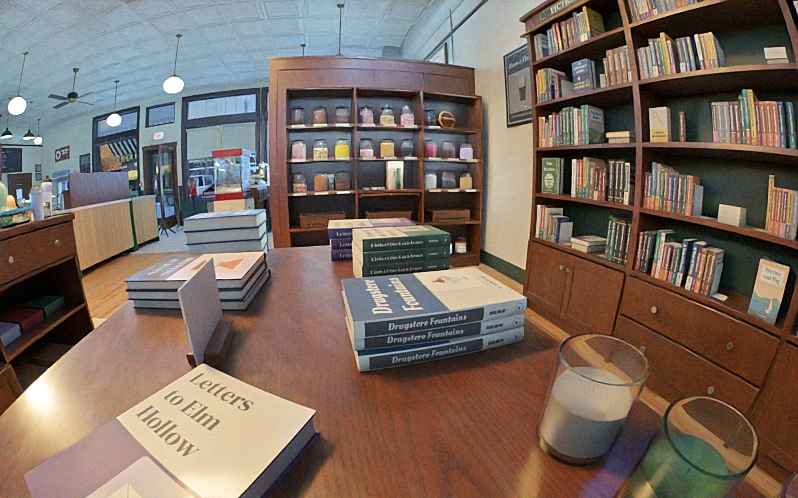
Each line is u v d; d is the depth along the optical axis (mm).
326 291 593
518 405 265
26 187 4723
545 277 1924
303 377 323
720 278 877
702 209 976
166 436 174
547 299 1904
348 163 3090
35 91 2920
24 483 69
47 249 852
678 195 945
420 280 455
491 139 3025
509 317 375
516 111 2507
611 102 1423
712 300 767
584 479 161
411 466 204
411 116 2895
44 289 1043
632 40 976
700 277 841
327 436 236
